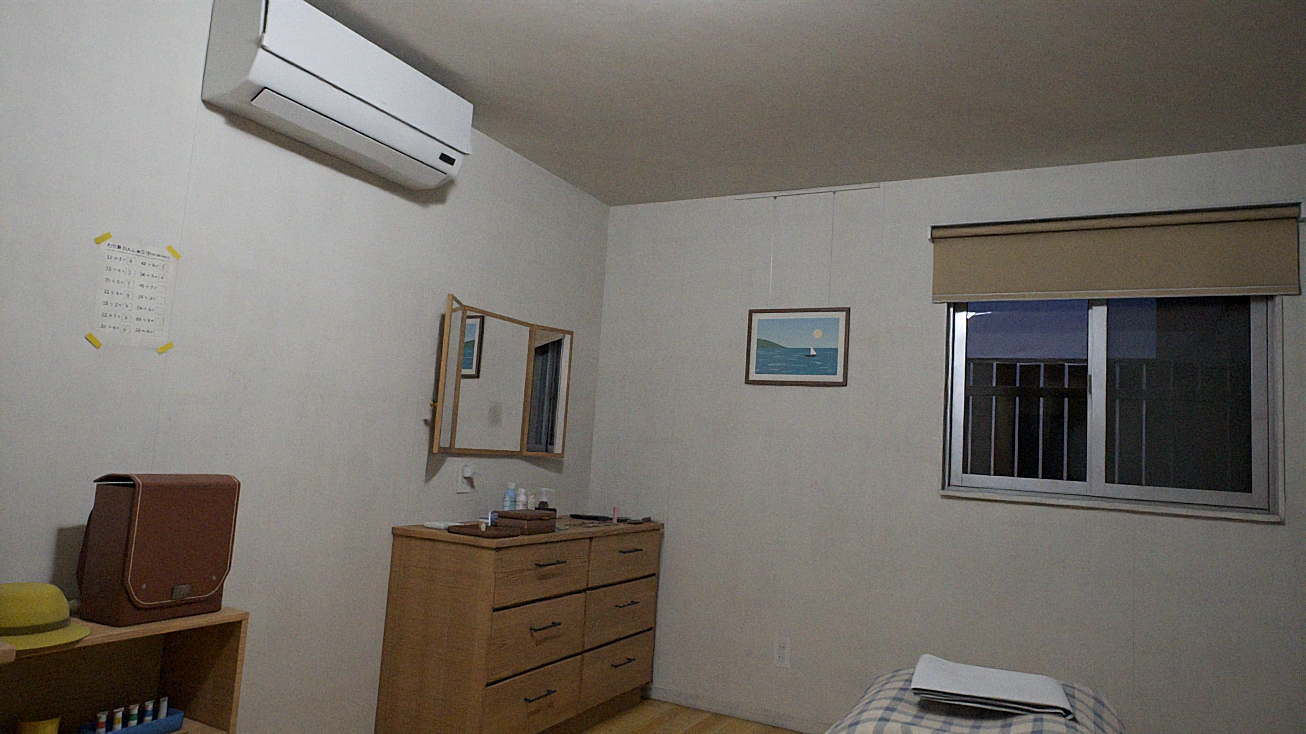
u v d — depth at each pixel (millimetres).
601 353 4031
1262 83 2435
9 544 1829
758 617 3511
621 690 3380
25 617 1611
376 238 2764
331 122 2362
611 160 3451
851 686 3303
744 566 3567
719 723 3404
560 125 3110
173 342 2153
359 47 2385
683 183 3684
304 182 2507
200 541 1945
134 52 2057
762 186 3654
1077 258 3102
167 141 2133
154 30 2100
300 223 2496
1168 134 2832
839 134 3020
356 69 2376
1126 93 2554
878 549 3320
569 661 3034
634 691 3561
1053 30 2222
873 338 3432
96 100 1979
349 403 2670
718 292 3783
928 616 3203
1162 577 2871
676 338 3853
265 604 2404
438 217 3027
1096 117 2736
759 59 2492
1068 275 3109
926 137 2995
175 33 2148
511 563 2720
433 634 2711
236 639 2008
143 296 2082
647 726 3308
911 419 3323
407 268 2892
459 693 2635
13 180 1828
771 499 3549
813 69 2533
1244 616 2753
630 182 3719
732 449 3658
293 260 2476
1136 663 2875
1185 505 2910
